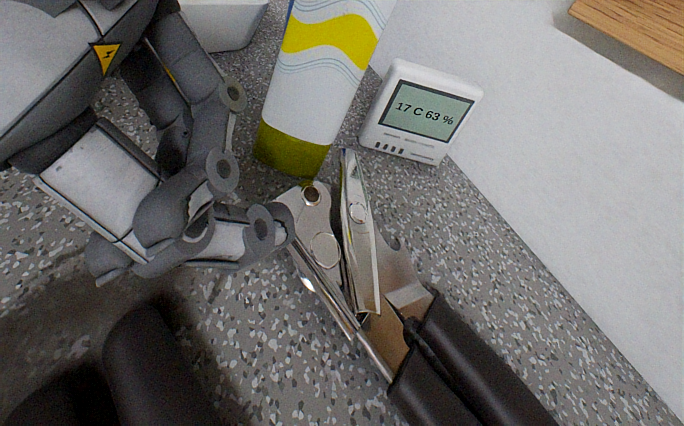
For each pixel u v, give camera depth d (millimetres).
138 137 219
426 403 137
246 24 312
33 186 176
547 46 237
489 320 190
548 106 236
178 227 95
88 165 93
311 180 215
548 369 178
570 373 179
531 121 245
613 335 204
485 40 275
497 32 267
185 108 149
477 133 279
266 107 213
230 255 120
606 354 193
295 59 193
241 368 142
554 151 232
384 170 259
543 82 238
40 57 85
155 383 119
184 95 154
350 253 176
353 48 185
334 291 165
